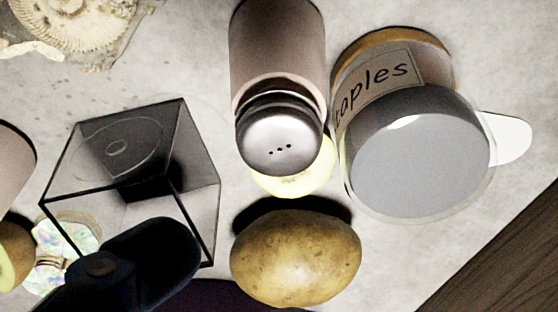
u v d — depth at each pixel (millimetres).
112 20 279
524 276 391
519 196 405
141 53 318
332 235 361
